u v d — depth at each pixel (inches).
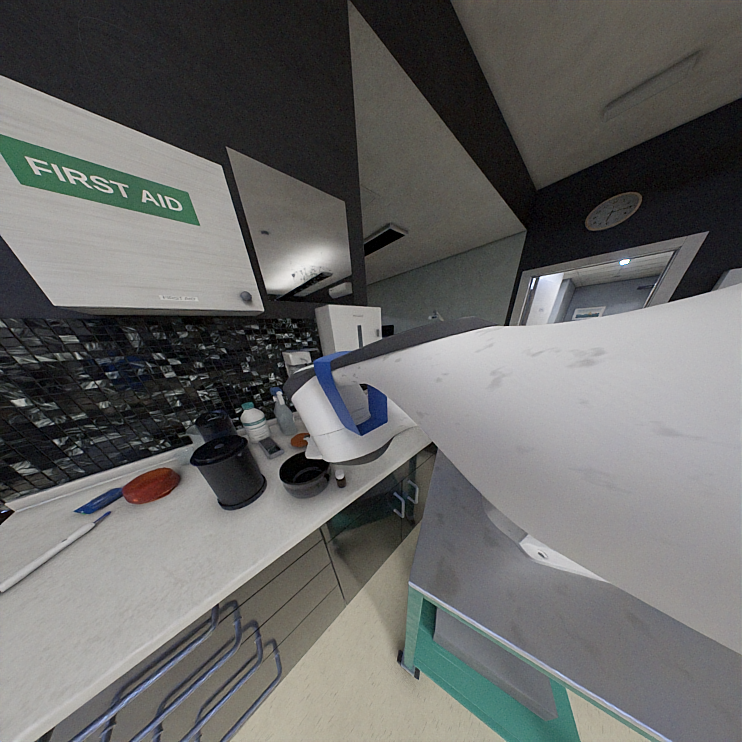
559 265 77.18
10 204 11.10
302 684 21.86
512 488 2.00
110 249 13.68
